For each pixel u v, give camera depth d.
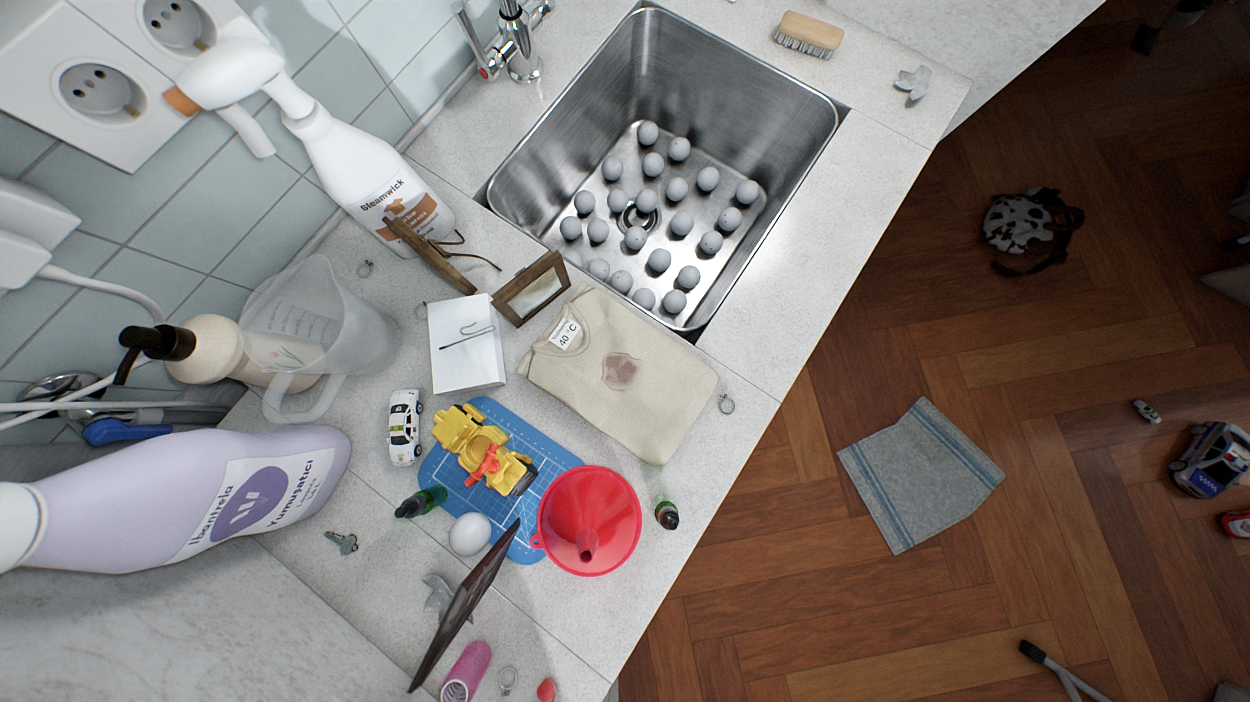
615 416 0.439
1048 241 1.368
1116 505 1.267
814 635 1.201
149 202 0.348
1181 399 1.333
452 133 0.543
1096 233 1.461
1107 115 1.564
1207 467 1.225
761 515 1.273
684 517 0.438
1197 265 1.431
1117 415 1.325
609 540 0.383
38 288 0.320
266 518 0.370
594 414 0.438
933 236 1.466
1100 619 1.201
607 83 0.635
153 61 0.274
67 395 0.359
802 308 0.486
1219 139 1.536
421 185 0.430
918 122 0.539
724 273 0.669
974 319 1.399
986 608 1.211
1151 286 1.416
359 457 0.456
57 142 0.286
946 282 1.428
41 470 0.404
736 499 1.284
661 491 0.444
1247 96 1.574
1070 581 1.224
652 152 0.773
